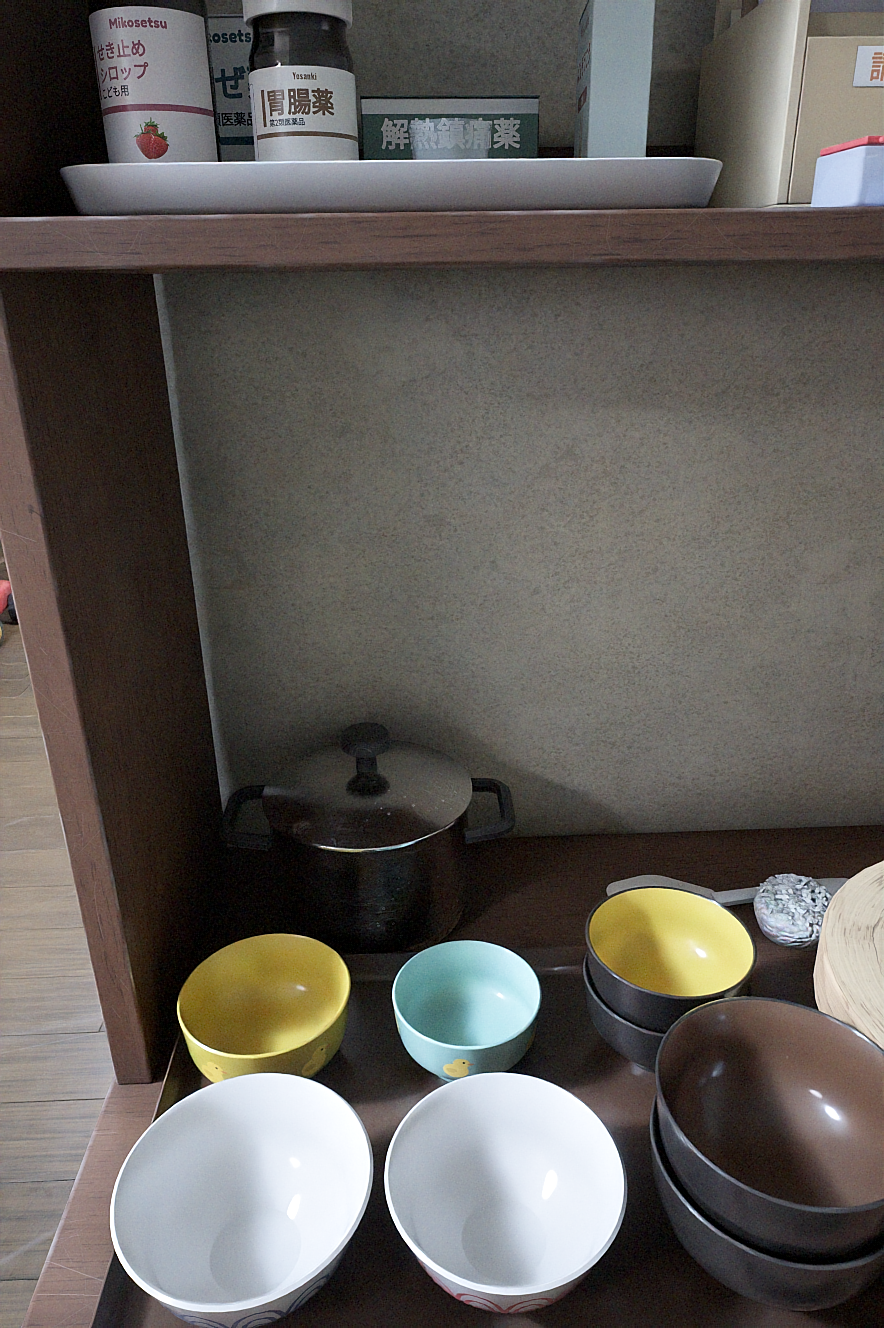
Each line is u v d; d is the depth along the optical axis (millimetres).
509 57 561
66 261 366
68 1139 1482
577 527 681
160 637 587
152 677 567
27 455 396
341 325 618
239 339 619
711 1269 396
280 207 379
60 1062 1629
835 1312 416
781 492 676
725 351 635
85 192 377
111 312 508
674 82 569
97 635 471
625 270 612
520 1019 562
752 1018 461
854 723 756
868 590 710
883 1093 424
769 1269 373
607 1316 415
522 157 504
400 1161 432
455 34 555
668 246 373
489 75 564
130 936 511
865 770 775
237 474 655
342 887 607
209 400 634
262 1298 364
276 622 701
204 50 391
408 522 674
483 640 714
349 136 399
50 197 425
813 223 372
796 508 681
